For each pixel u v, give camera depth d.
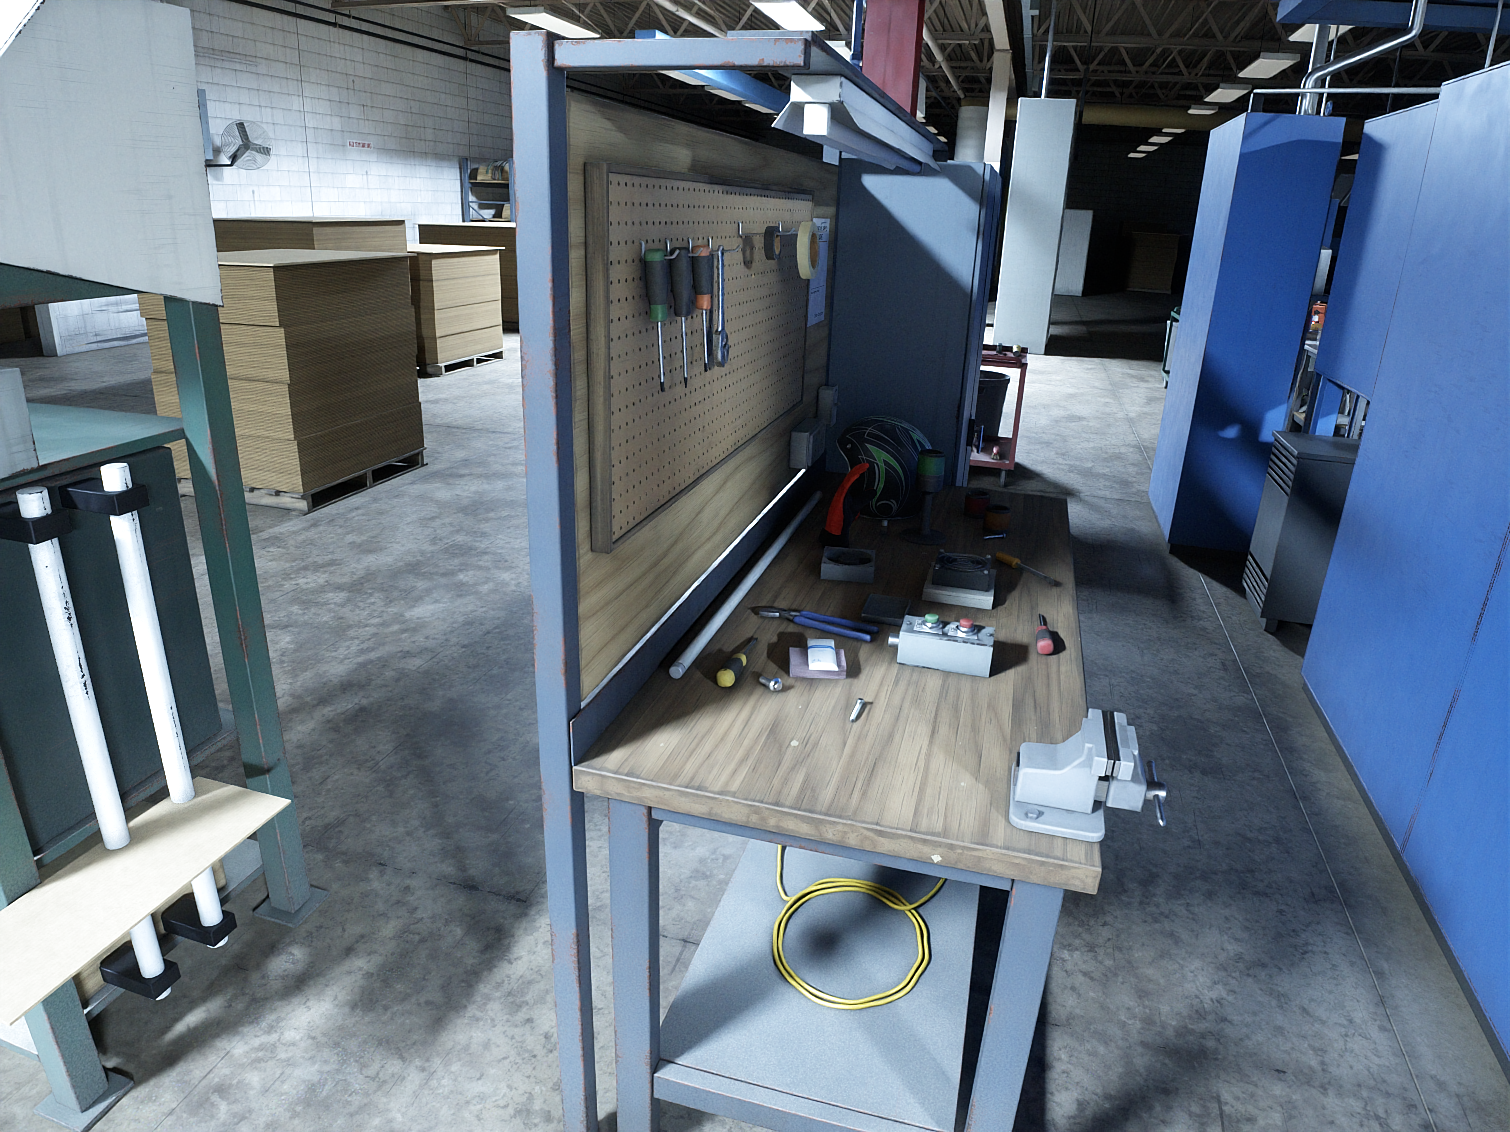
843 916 2.068
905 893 2.147
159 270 1.669
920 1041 1.752
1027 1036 1.403
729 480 2.036
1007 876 1.267
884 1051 1.728
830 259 2.744
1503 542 2.253
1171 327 10.294
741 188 1.756
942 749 1.493
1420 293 2.929
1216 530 5.015
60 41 1.415
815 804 1.342
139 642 1.707
